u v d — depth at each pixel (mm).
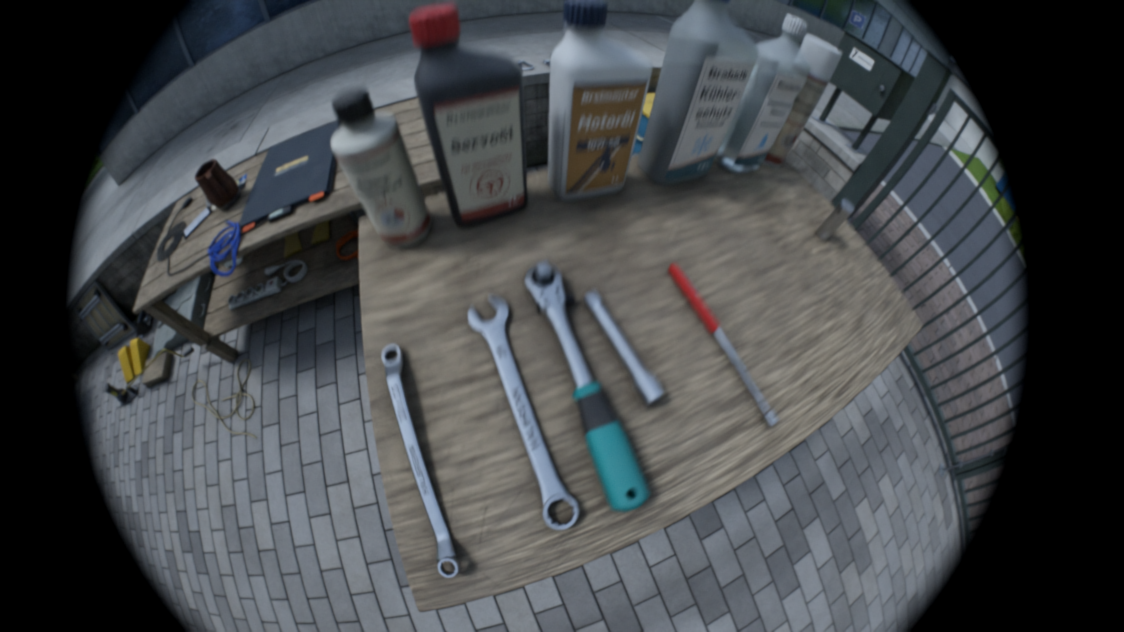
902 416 1035
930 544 679
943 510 748
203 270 726
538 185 421
